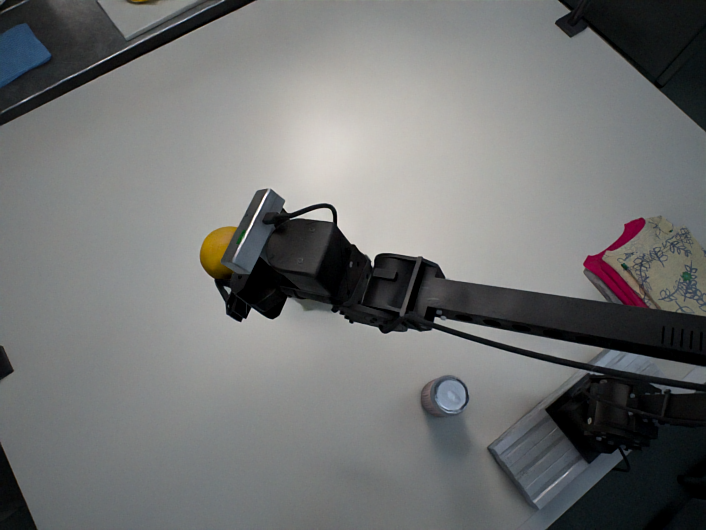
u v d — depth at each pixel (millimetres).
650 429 615
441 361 881
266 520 783
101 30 1185
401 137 1055
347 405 851
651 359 890
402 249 960
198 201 989
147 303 910
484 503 798
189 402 847
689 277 923
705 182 1030
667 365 886
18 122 1050
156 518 780
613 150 1054
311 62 1125
